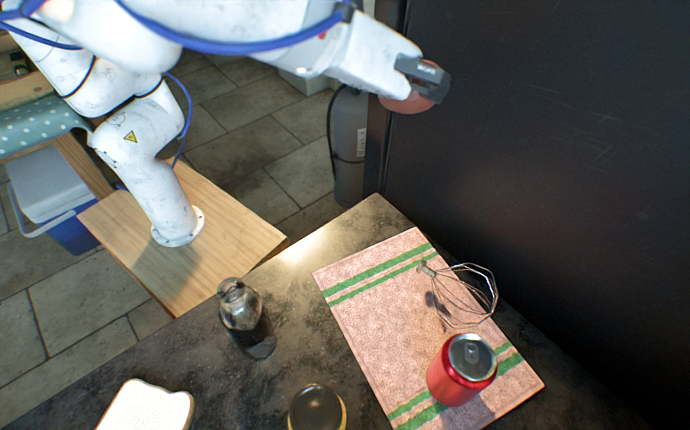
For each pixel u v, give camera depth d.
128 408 0.488
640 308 0.456
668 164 0.355
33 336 1.492
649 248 0.410
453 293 0.600
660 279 0.417
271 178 2.048
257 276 0.626
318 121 2.364
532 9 0.381
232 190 1.990
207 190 0.960
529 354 0.542
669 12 0.300
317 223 1.846
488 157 0.525
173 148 2.210
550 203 0.482
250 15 0.228
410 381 0.516
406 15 0.509
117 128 0.629
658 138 0.350
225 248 0.846
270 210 1.900
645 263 0.422
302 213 1.887
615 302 0.480
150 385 0.506
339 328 0.568
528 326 0.569
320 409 0.403
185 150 2.198
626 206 0.406
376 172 0.786
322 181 2.029
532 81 0.419
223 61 2.778
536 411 0.495
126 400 0.494
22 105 1.188
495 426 0.484
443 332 0.559
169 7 0.205
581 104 0.390
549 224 0.500
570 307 0.545
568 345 0.589
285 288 0.612
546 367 0.530
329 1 0.261
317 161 2.130
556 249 0.512
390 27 0.547
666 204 0.374
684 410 0.480
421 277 0.619
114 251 0.843
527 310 0.625
